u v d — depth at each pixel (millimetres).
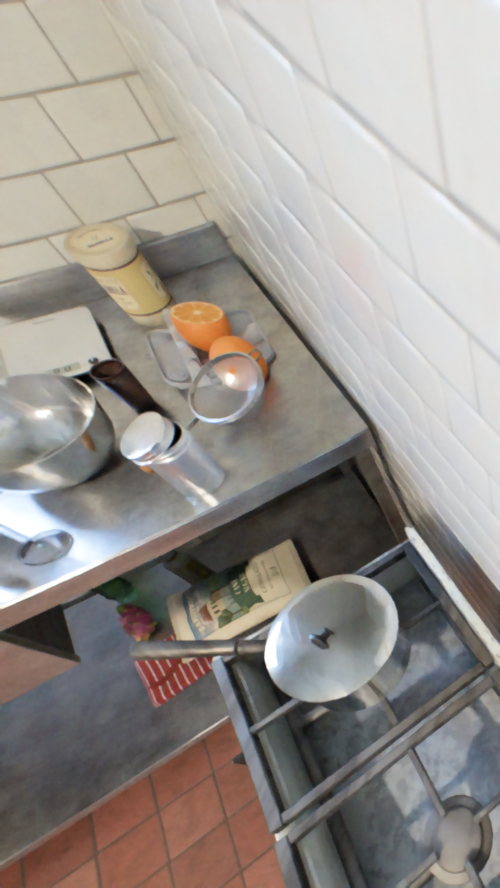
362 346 655
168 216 1117
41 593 779
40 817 1293
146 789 1493
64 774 1337
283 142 480
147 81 948
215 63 534
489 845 589
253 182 676
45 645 881
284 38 362
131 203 1079
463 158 250
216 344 922
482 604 1019
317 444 886
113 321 1095
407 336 466
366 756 631
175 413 948
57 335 1046
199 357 1005
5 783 1343
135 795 1488
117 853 1420
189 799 1465
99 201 1056
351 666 580
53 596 792
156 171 1070
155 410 955
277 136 486
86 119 990
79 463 808
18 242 1042
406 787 743
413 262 368
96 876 1400
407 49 249
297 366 998
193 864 1384
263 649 626
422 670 833
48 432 908
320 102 364
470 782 738
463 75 223
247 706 701
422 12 231
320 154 414
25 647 839
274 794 624
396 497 1302
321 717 745
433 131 262
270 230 754
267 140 520
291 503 1738
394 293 434
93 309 1118
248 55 441
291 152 475
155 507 835
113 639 1520
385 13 251
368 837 716
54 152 995
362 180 369
